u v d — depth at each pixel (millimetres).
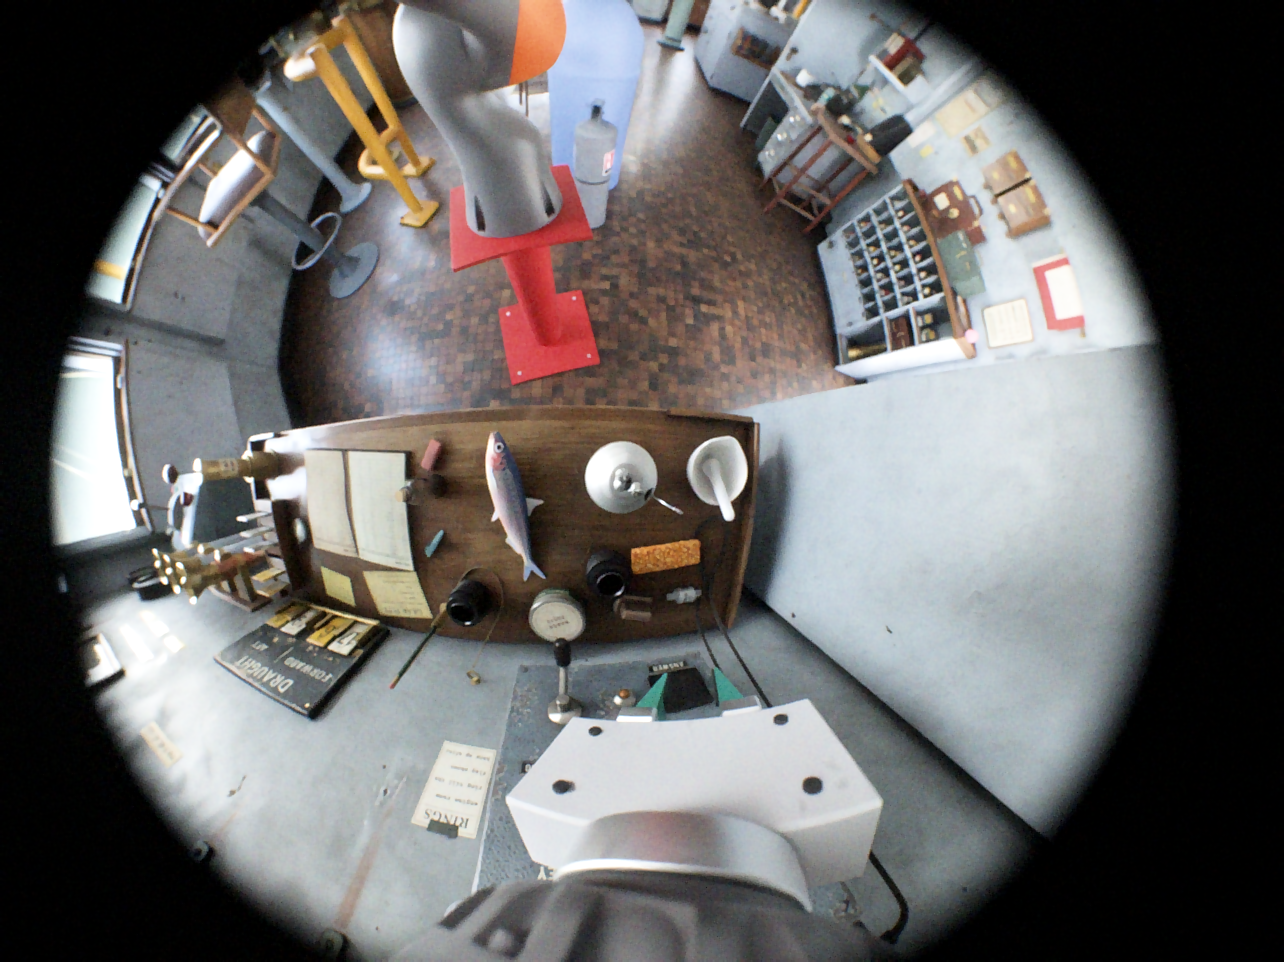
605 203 905
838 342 1321
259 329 532
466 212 317
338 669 206
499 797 90
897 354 899
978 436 108
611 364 1214
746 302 1259
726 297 1238
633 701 192
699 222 1131
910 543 193
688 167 1028
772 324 1303
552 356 1155
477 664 335
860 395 267
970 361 557
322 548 307
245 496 348
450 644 367
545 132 823
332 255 616
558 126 536
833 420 327
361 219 737
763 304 1275
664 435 386
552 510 378
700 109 869
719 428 398
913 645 157
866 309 1034
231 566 186
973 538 113
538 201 317
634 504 301
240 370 468
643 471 287
